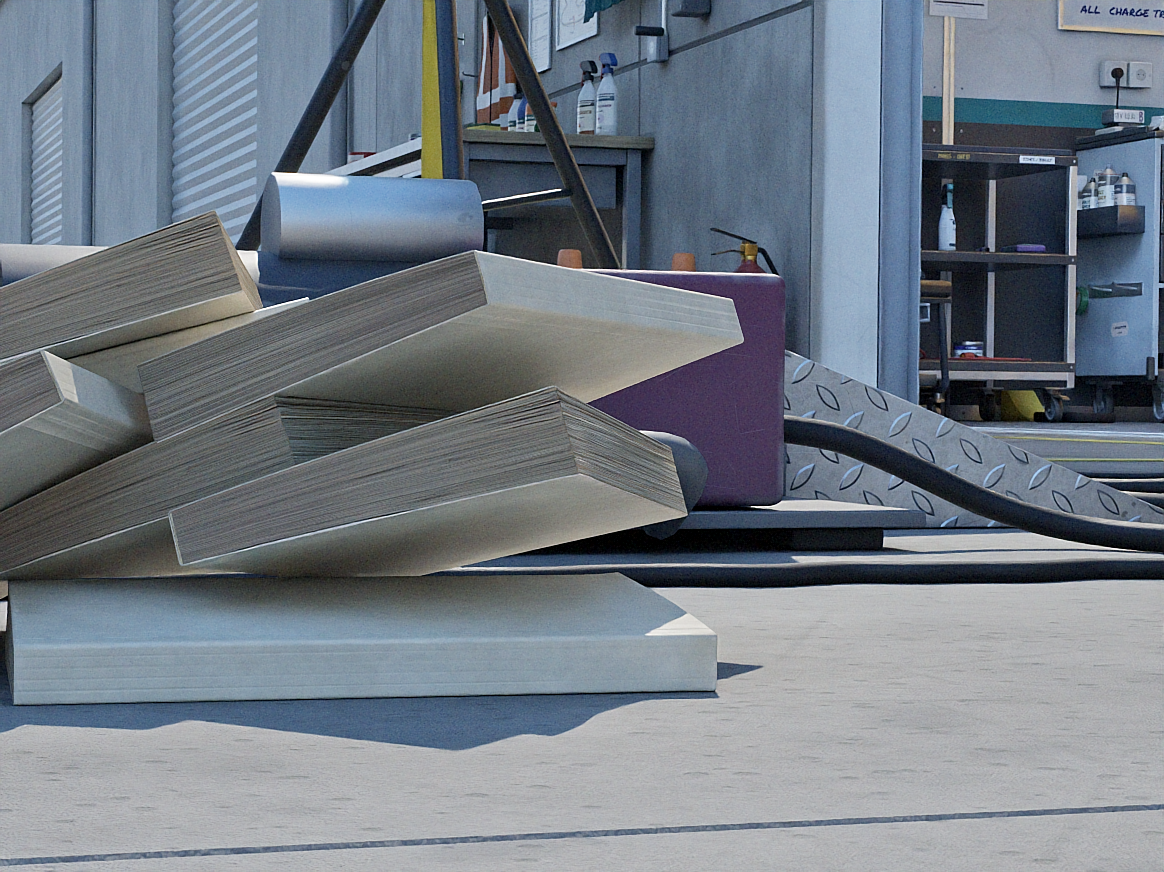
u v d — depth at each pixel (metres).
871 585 1.013
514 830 0.438
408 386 0.699
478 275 0.632
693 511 1.208
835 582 1.021
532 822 0.446
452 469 0.631
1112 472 2.603
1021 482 1.466
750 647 0.759
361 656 0.622
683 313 0.749
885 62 6.692
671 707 0.612
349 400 0.693
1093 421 7.824
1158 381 7.942
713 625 0.831
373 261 1.212
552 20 8.692
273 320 0.657
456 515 0.661
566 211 7.895
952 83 8.275
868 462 1.255
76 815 0.449
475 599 0.682
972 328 8.319
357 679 0.622
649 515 0.769
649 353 0.760
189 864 0.404
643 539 1.318
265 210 1.229
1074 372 8.359
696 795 0.478
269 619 0.642
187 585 0.698
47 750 0.529
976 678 0.682
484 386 0.733
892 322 6.713
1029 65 8.366
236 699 0.615
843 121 6.590
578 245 8.408
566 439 0.626
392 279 0.642
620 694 0.637
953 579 1.030
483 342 0.673
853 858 0.415
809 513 1.218
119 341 0.698
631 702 0.621
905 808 0.466
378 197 1.213
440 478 0.632
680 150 7.485
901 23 6.704
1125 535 1.254
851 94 6.595
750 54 6.962
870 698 0.634
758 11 6.908
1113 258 8.132
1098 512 1.482
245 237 2.628
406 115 10.633
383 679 0.624
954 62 8.279
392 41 10.871
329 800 0.468
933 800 0.475
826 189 6.578
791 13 6.688
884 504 1.439
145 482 0.672
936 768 0.516
